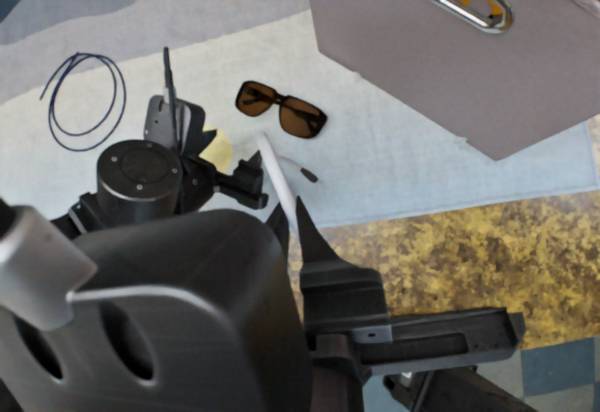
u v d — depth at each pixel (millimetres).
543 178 474
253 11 564
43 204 606
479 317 119
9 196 622
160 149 266
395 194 507
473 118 418
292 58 547
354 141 522
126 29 603
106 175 232
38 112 624
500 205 483
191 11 584
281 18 555
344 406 101
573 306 455
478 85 349
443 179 498
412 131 510
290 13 553
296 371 56
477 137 456
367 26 384
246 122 552
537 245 470
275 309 50
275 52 553
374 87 523
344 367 105
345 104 528
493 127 404
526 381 1155
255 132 548
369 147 518
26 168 619
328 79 536
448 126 485
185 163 321
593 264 454
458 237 490
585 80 241
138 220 250
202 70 571
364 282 115
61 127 611
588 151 465
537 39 241
